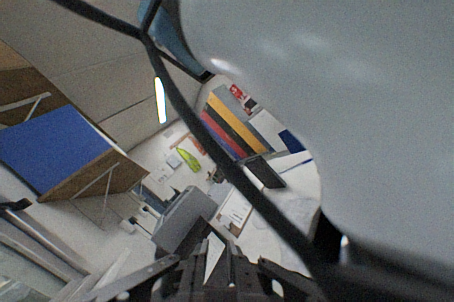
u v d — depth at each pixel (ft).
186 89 7.560
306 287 0.170
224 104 7.034
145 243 1.970
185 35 0.209
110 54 2.805
